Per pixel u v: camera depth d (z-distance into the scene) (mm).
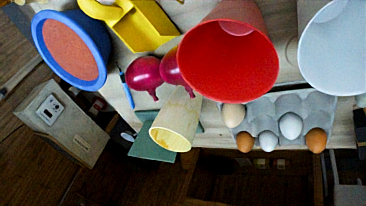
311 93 277
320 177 1169
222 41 249
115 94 495
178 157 2665
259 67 196
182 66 189
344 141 334
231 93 204
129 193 2561
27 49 1643
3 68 1439
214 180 2174
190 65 201
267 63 181
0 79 1415
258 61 203
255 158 1718
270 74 168
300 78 273
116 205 2491
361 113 255
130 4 220
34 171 1626
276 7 211
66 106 1441
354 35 155
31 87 1684
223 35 255
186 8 256
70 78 378
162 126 294
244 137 384
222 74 221
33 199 1563
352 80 139
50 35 297
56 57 345
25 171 1545
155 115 481
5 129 1430
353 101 260
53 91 1346
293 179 1736
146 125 497
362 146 268
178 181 2381
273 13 218
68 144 1427
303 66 143
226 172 1998
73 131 1480
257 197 1795
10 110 1484
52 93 1338
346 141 332
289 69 270
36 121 1209
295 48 241
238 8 162
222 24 254
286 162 1533
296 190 1642
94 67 326
